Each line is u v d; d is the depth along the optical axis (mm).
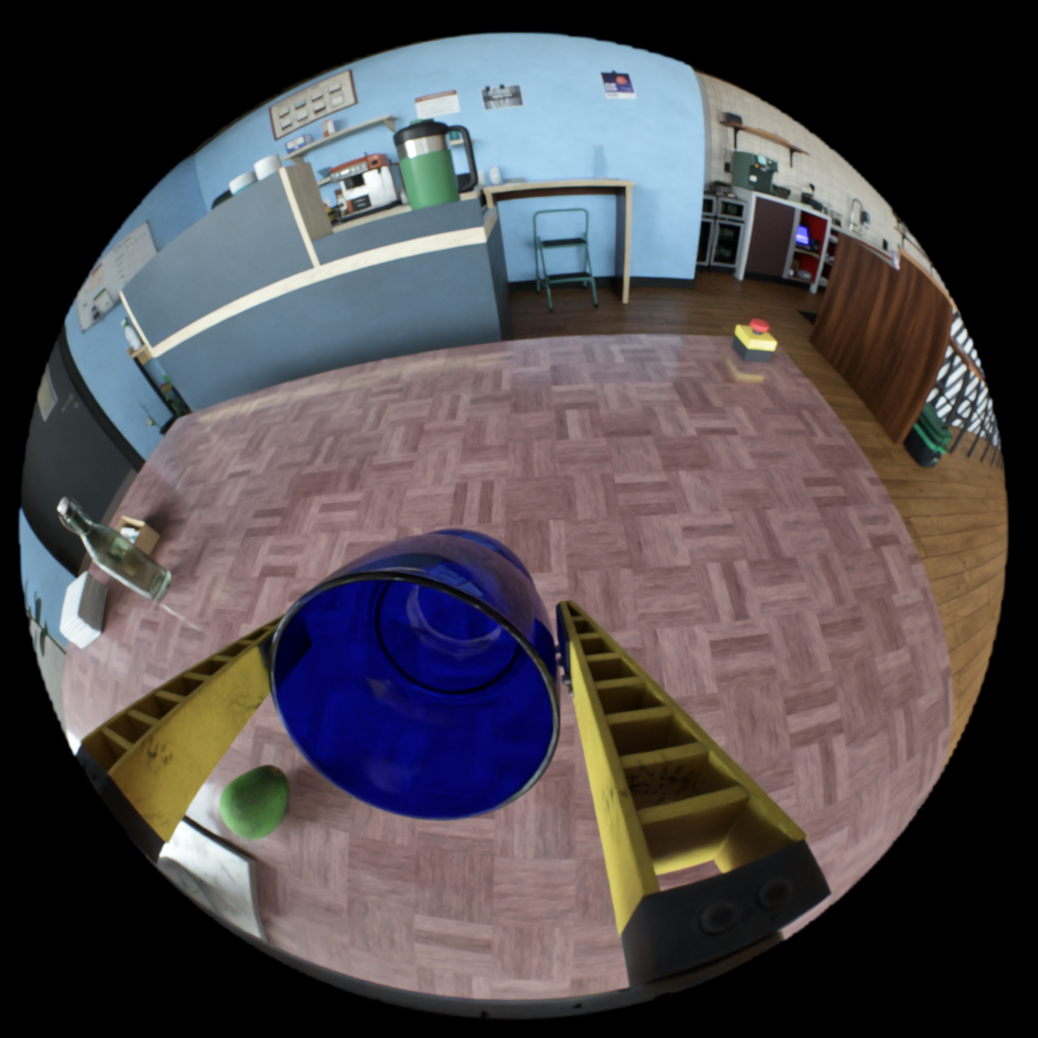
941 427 1035
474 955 189
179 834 228
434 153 612
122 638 425
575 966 172
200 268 708
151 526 585
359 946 187
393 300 904
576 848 252
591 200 2025
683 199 1905
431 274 845
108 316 1139
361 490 538
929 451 1124
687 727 51
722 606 366
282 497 558
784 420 524
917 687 248
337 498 536
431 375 708
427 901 228
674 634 358
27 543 652
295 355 1034
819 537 392
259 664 85
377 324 966
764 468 469
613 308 2334
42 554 838
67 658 398
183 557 514
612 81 1154
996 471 1042
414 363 752
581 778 290
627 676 72
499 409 608
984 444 1221
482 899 229
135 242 1047
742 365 627
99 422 1376
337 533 494
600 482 488
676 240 2196
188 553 517
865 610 325
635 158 1700
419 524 484
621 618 377
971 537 920
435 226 733
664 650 350
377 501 520
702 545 413
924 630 283
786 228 2118
